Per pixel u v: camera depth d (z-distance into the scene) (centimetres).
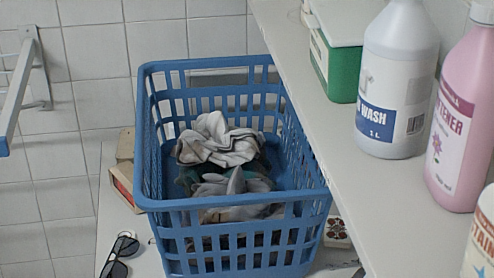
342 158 85.2
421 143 85.8
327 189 111.6
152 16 157.7
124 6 155.2
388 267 68.3
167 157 163.7
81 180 181.8
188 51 164.7
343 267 131.6
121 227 142.5
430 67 77.8
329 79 95.2
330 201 115.4
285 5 130.5
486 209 58.3
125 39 160.0
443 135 72.9
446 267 68.3
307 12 118.3
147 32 159.8
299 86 101.8
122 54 162.1
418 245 71.1
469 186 72.8
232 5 159.3
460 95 68.2
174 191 152.5
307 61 109.2
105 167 161.5
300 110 95.9
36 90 162.9
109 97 168.4
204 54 165.6
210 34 162.7
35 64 158.9
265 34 119.7
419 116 81.4
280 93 159.3
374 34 77.4
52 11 153.2
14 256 193.5
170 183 155.1
